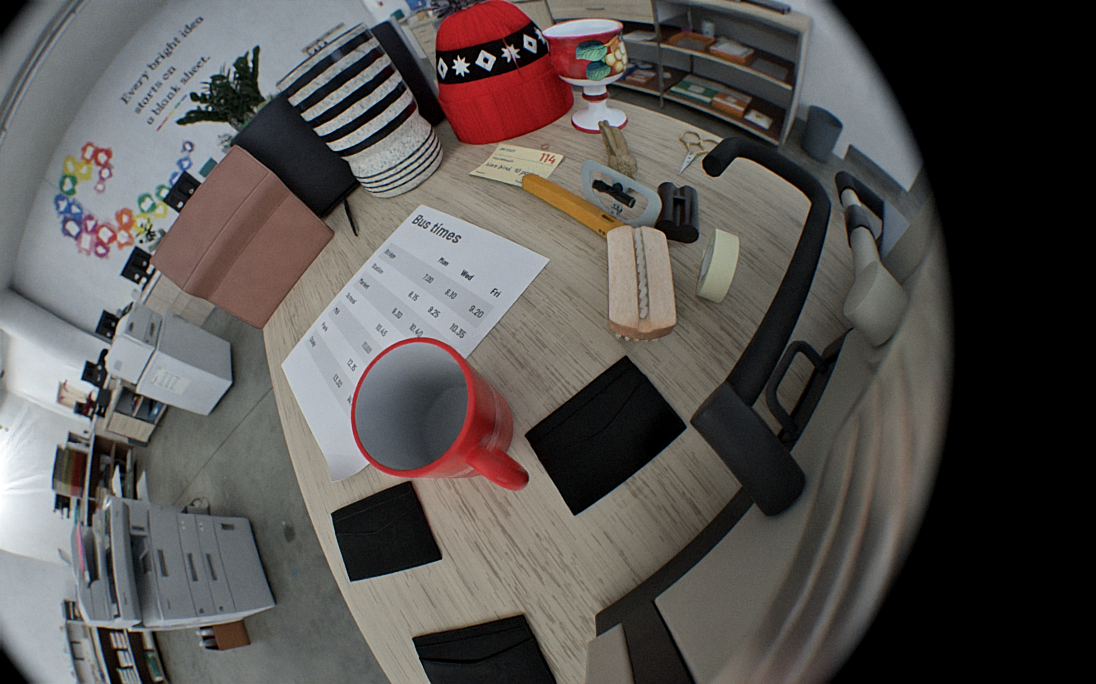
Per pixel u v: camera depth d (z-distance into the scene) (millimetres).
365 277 375
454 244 325
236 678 1034
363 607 203
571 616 138
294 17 3054
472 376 152
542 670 121
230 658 1136
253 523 1542
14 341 2756
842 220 99
